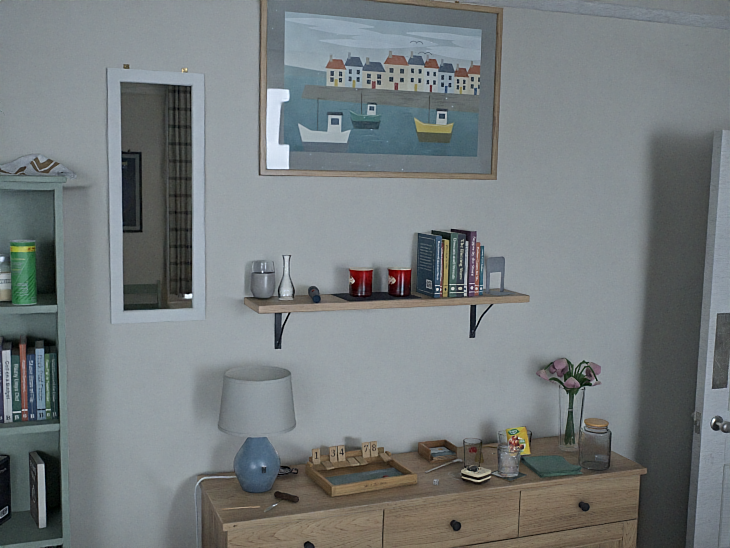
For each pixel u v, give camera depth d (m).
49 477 2.646
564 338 3.339
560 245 3.280
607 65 3.260
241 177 2.794
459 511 2.755
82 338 2.671
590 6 3.175
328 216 2.920
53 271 2.578
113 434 2.742
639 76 3.320
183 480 2.845
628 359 3.466
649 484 3.586
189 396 2.818
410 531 2.697
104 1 2.576
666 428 3.583
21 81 2.519
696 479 3.094
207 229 2.774
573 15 3.179
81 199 2.620
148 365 2.756
